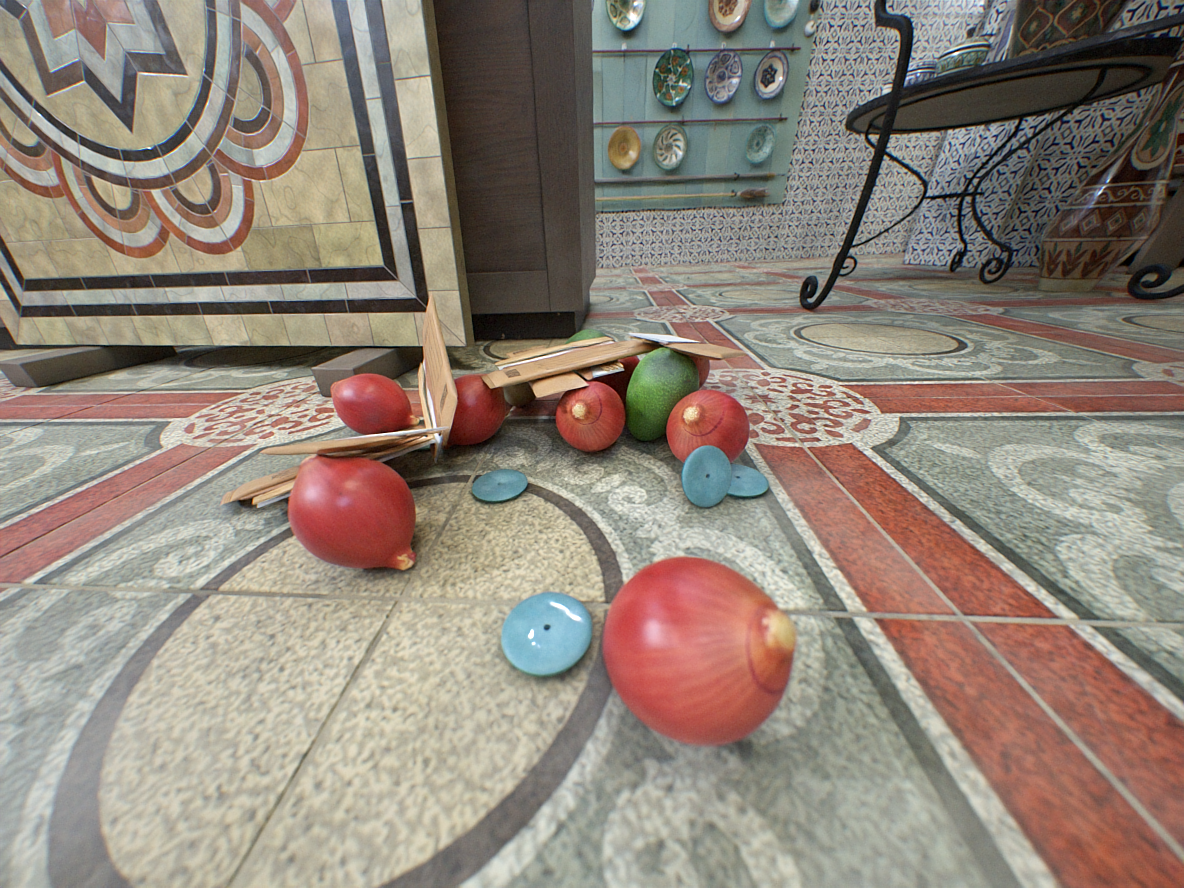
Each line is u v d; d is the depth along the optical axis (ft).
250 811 0.483
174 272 2.099
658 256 9.365
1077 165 5.086
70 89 1.818
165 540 0.955
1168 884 0.401
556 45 1.923
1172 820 0.443
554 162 2.167
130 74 1.744
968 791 0.473
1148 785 0.471
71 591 0.818
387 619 0.730
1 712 0.602
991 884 0.406
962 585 0.741
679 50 7.286
